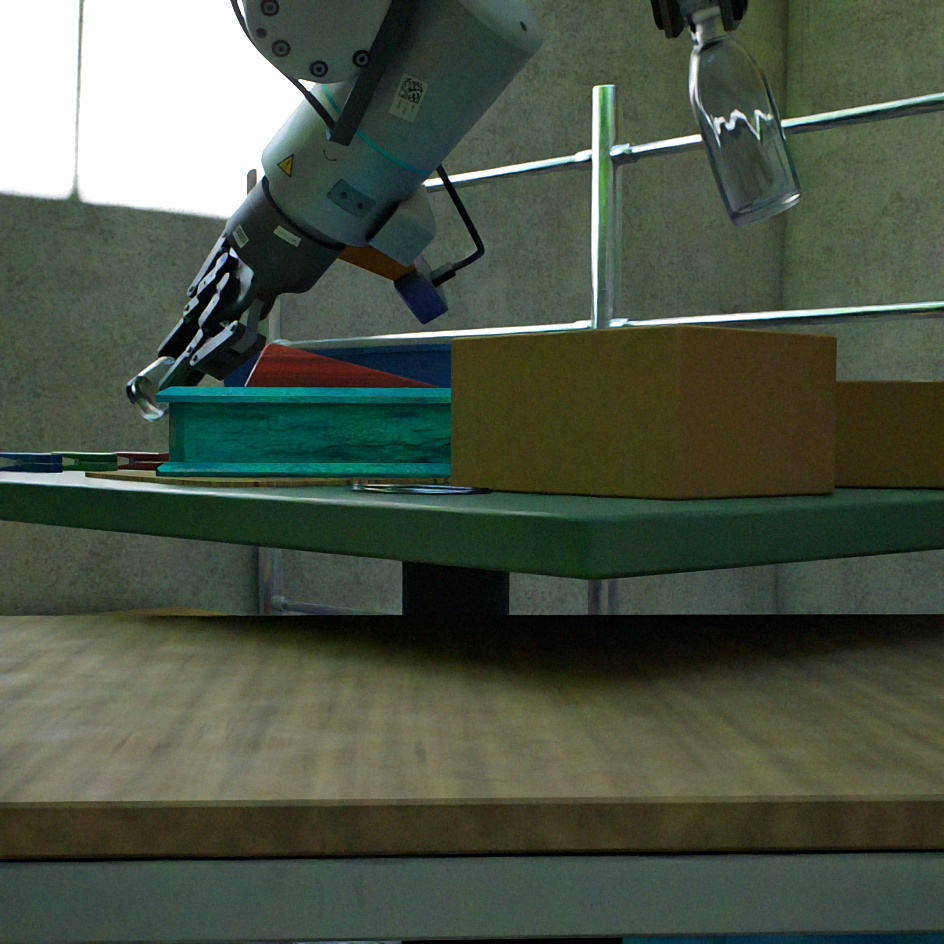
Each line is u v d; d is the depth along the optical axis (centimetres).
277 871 44.5
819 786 46.3
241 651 73.6
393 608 327.5
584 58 356.3
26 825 43.9
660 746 52.1
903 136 382.0
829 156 397.7
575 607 364.1
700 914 45.3
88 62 274.5
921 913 45.7
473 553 65.0
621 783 46.6
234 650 73.9
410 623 84.4
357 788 45.8
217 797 44.6
